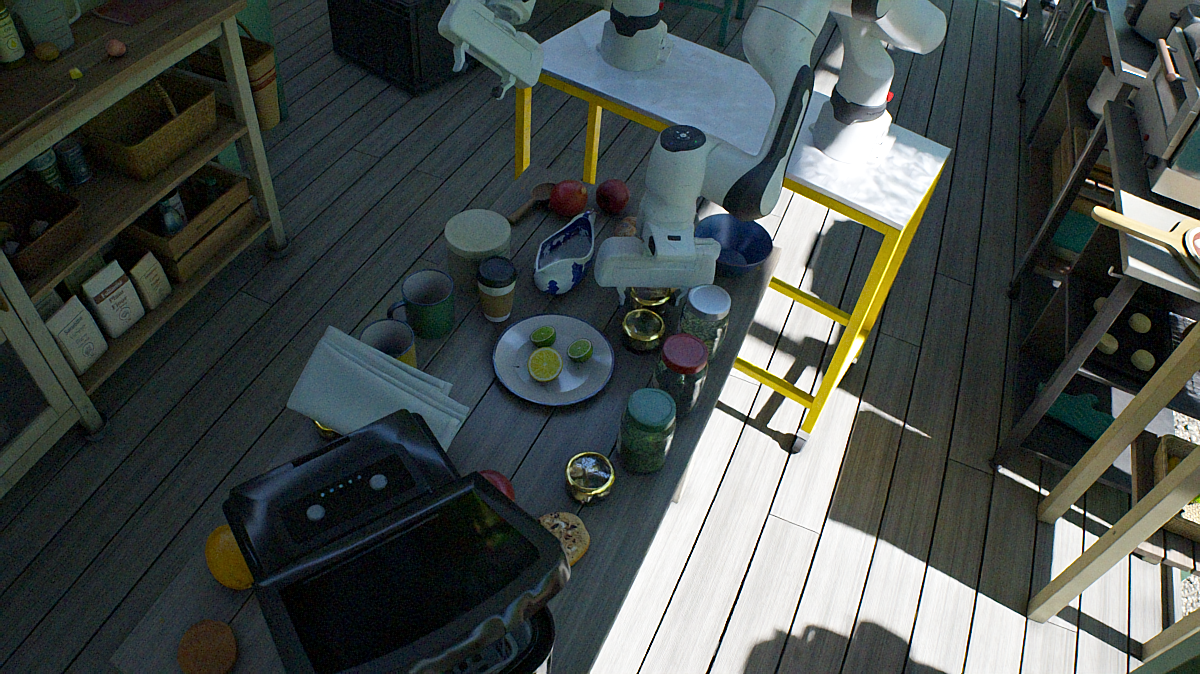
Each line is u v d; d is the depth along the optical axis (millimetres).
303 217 2730
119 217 1908
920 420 2281
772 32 1171
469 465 1160
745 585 1904
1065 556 1983
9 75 1674
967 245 2856
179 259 2211
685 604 1864
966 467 2173
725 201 1224
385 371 1131
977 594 1906
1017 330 2414
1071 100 2708
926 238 2864
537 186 1581
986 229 2933
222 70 2181
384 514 751
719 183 1219
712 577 1915
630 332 1299
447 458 834
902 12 1404
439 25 1222
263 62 2168
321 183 2864
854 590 1904
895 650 1798
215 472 2019
